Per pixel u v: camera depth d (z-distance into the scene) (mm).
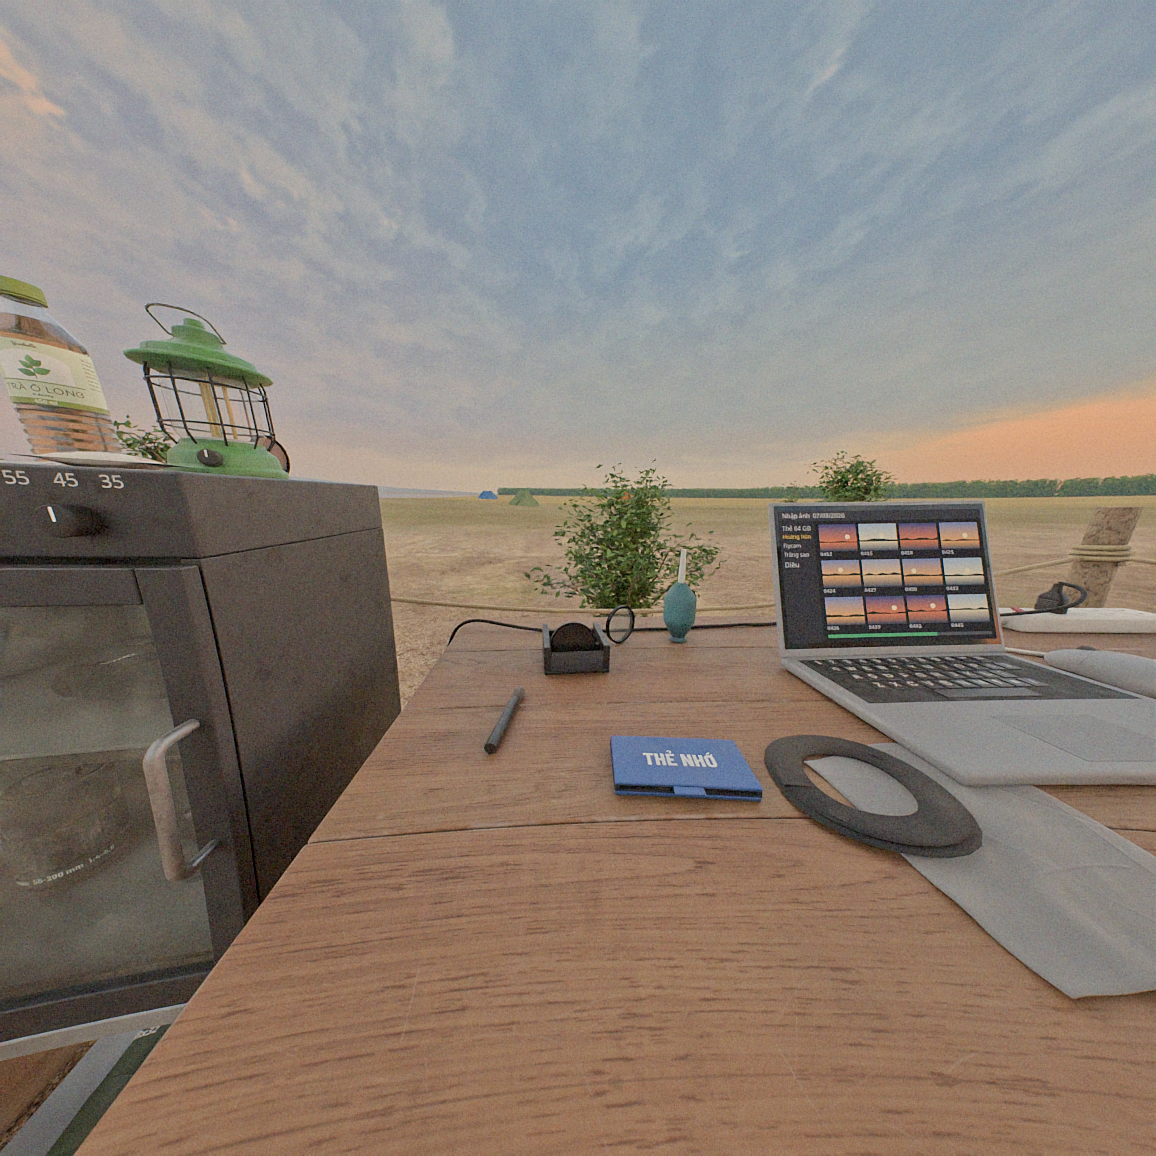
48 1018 422
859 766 372
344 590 572
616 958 221
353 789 339
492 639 676
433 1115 174
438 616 3331
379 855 280
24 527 340
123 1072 640
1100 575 1245
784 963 222
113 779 556
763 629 740
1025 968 231
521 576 4987
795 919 243
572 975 214
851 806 327
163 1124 179
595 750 386
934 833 296
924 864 281
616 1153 166
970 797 343
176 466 442
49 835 514
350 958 224
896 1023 204
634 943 228
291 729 466
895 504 615
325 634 527
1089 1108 189
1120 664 540
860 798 334
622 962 219
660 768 342
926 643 600
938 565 614
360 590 617
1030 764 365
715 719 441
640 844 286
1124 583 4860
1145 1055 207
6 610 567
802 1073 186
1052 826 322
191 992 429
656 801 324
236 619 388
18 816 502
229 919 414
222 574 373
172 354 449
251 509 407
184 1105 183
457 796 329
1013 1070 195
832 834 301
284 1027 201
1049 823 324
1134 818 338
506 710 432
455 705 467
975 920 251
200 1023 205
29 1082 781
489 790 335
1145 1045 210
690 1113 175
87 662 602
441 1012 202
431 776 352
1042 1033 208
